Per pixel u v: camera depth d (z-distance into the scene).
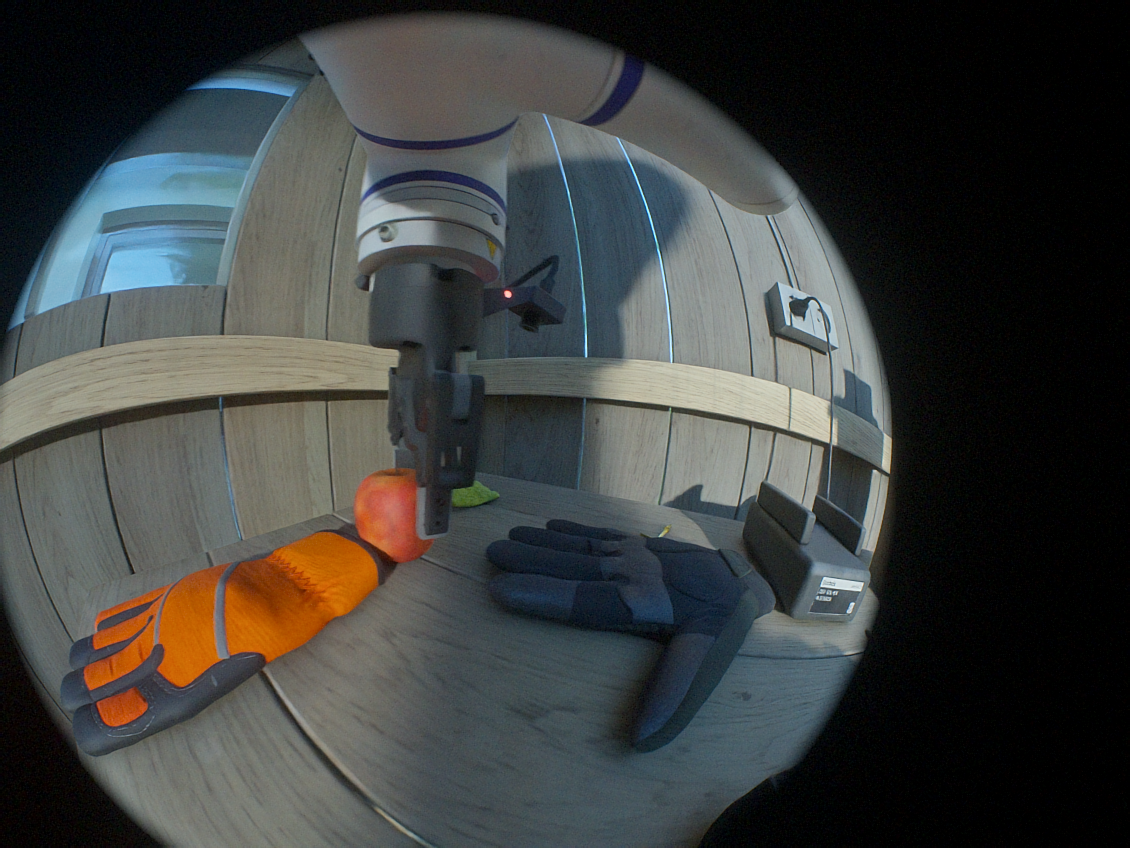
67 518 0.093
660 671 0.074
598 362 0.349
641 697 0.069
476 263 0.135
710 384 0.249
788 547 0.092
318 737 0.073
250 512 0.286
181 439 0.209
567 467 0.445
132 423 0.159
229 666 0.079
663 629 0.106
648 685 0.072
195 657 0.072
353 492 0.410
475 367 0.479
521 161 0.325
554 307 0.176
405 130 0.064
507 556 0.181
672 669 0.071
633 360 0.315
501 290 0.165
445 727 0.084
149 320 0.147
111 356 0.109
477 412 0.133
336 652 0.121
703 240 0.194
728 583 0.103
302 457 0.335
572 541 0.196
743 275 0.169
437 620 0.150
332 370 0.311
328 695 0.095
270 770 0.051
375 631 0.139
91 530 0.122
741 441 0.249
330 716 0.084
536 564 0.172
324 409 0.349
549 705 0.090
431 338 0.141
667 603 0.111
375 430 0.425
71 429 0.094
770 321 0.162
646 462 0.359
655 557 0.150
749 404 0.212
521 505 0.340
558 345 0.411
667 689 0.063
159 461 0.191
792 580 0.076
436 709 0.093
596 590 0.134
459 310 0.140
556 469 0.458
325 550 0.172
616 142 0.190
